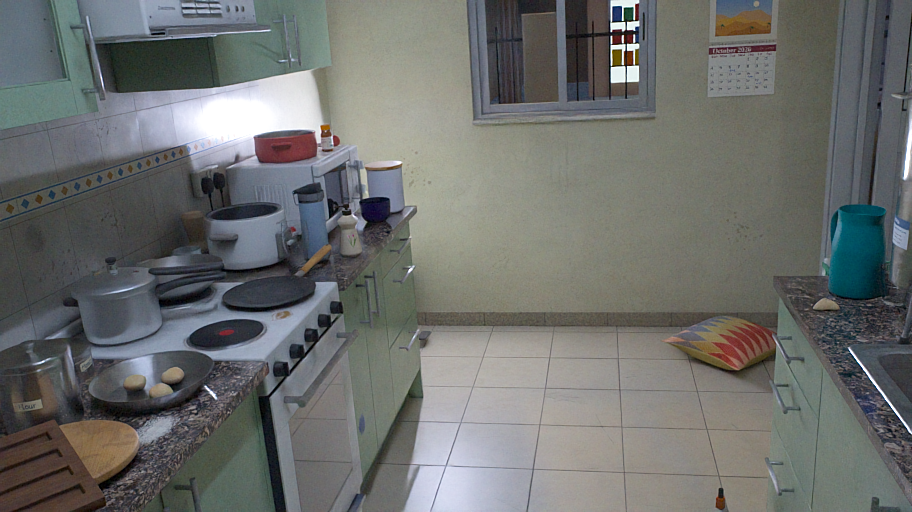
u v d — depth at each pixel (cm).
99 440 140.4
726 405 324.8
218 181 274.1
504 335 411.5
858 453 148.5
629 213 395.4
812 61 360.0
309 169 273.5
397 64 391.9
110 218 221.8
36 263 192.7
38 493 121.8
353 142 408.0
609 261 404.7
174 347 189.1
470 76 387.7
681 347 365.3
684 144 380.7
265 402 184.7
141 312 192.6
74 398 153.9
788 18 356.2
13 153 185.5
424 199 411.1
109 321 189.2
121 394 165.9
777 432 217.9
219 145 285.3
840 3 344.3
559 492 273.0
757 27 359.0
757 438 298.7
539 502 268.1
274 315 206.3
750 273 394.5
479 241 413.1
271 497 189.2
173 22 170.0
